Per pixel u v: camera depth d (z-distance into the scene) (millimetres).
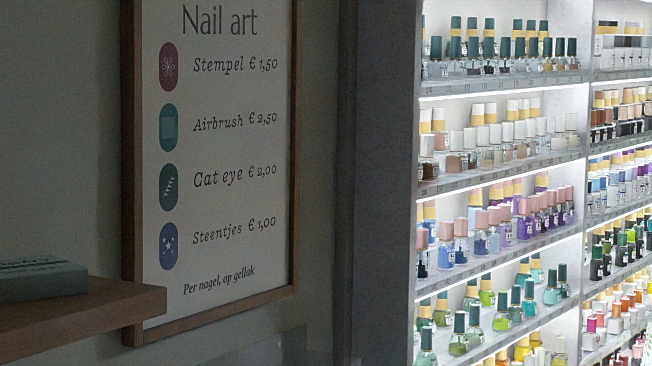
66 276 1010
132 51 1225
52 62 1153
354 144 1640
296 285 1537
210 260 1382
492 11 2017
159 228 1295
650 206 2847
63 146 1175
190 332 1380
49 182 1162
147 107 1262
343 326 1657
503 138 1946
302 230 1578
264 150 1462
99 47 1209
